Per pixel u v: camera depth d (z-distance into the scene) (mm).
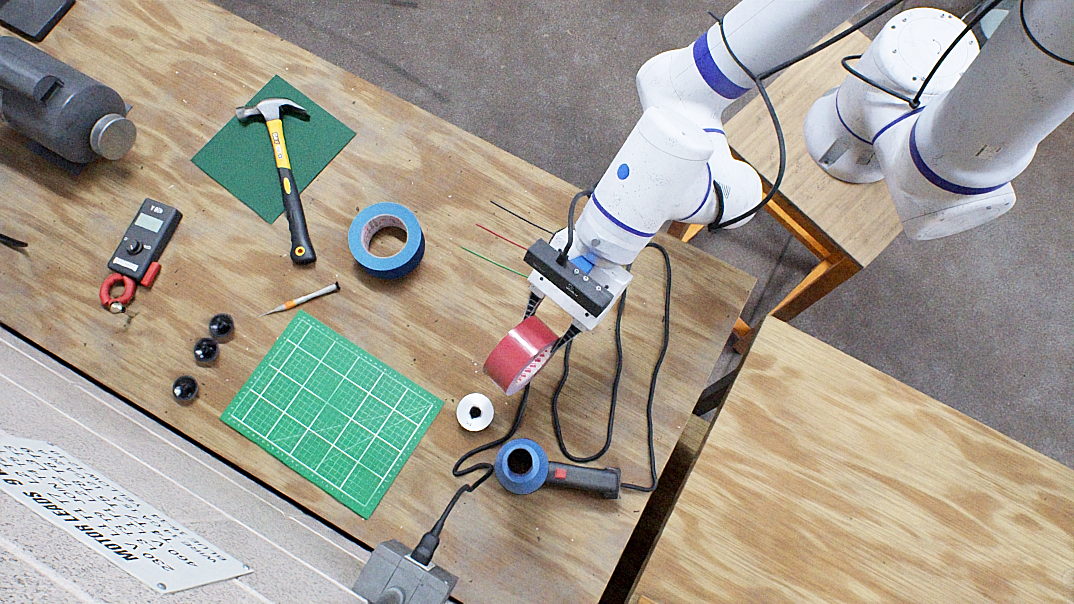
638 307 1230
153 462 920
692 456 1747
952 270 2192
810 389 1190
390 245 1262
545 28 2433
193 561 639
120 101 1256
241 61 1366
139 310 1230
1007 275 2187
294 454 1160
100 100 1208
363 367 1199
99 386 1222
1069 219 2237
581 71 2387
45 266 1253
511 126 2331
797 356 1206
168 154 1312
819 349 1209
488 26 2436
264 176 1296
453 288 1240
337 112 1335
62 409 925
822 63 1433
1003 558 1117
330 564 920
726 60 920
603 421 1177
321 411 1179
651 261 1253
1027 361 2114
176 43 1377
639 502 1141
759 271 2192
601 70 2388
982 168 985
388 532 1129
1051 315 2152
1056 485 1147
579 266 936
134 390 1192
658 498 1720
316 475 1150
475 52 2408
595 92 2365
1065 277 2185
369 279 1245
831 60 1435
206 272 1249
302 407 1181
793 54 894
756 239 2221
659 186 880
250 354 1209
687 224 1802
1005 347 2125
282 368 1199
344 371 1197
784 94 1414
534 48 2412
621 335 1216
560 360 1205
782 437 1169
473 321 1224
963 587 1105
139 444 974
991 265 2196
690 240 2221
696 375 1197
